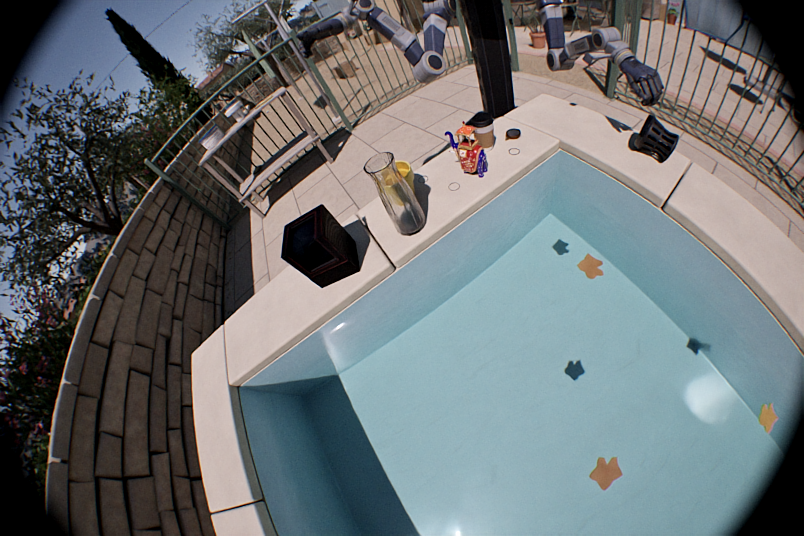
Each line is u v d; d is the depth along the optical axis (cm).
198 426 54.4
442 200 61.5
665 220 39.3
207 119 875.5
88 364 50.7
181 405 87.3
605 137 51.4
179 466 63.1
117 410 53.2
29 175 108.7
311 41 55.5
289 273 70.2
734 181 59.8
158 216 142.3
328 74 519.2
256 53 209.1
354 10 50.1
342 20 50.9
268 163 199.4
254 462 46.9
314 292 62.2
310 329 59.3
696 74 100.0
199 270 160.0
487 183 58.8
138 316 90.0
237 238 212.5
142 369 77.0
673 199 35.7
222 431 50.5
